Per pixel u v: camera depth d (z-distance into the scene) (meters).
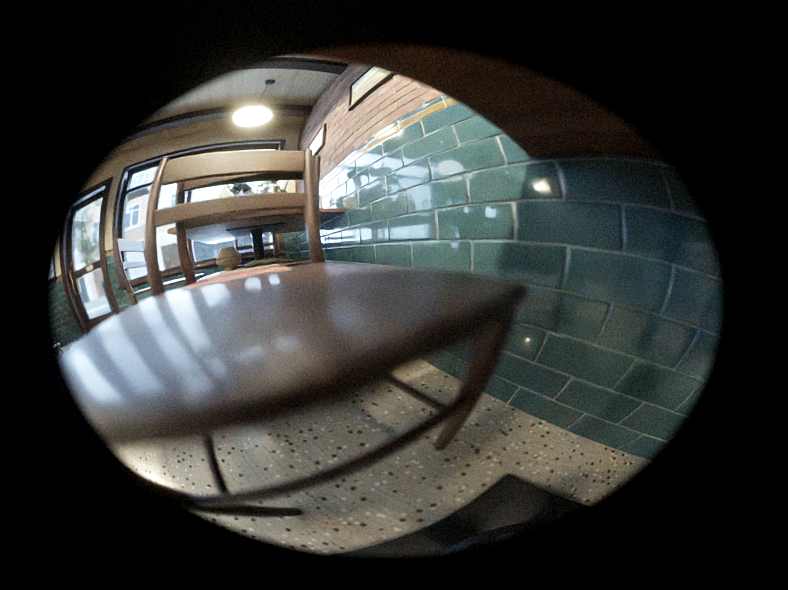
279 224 0.885
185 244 0.296
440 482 0.190
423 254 0.523
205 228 0.564
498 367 0.414
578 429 0.207
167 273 1.114
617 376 0.166
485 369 0.164
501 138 0.200
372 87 0.267
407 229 0.539
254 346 0.054
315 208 0.380
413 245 0.542
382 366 0.052
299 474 0.204
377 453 0.120
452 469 0.223
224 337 0.059
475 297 0.098
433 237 0.473
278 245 1.809
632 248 0.129
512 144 0.194
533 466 0.169
